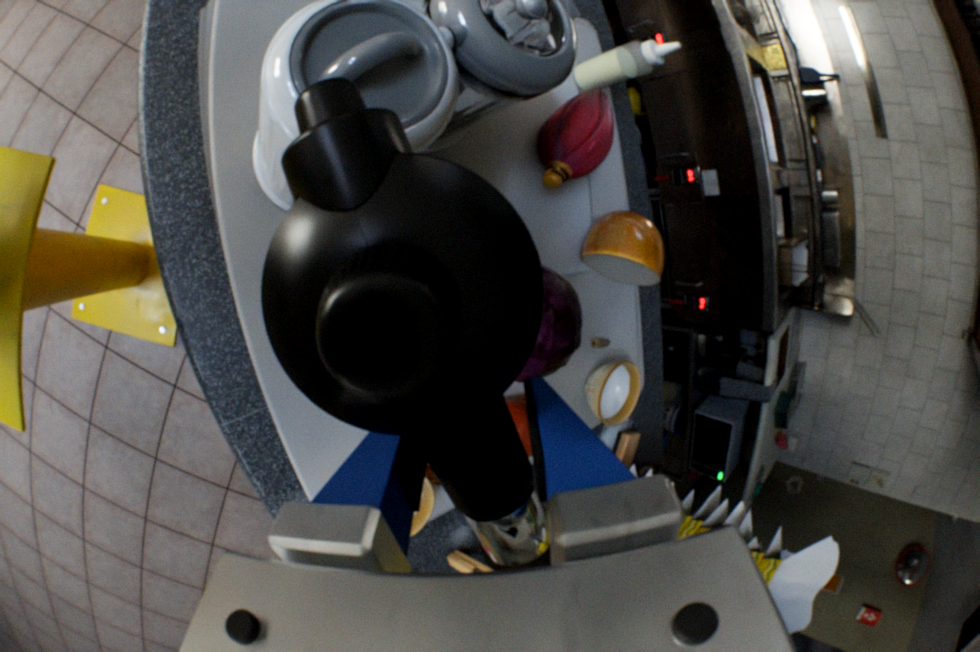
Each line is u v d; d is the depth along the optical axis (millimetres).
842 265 1448
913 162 852
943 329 915
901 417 1230
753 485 1697
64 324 641
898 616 846
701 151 1386
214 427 1021
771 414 1578
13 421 152
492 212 65
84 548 631
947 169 659
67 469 635
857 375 1505
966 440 737
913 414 1146
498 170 494
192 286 312
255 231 339
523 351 74
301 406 395
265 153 225
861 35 758
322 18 145
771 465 1962
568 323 404
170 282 297
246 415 364
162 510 895
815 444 1843
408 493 81
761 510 2715
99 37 447
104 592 649
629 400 659
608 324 672
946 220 767
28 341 528
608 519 54
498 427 82
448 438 77
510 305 68
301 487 410
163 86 238
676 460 2929
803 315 1774
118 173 697
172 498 923
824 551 329
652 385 813
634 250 512
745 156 1222
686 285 1724
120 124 652
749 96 1073
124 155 695
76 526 624
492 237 65
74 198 601
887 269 1202
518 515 86
